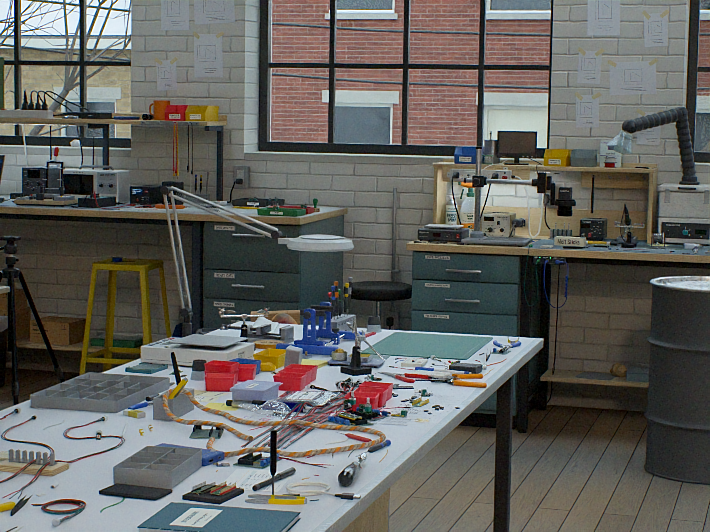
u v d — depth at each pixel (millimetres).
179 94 7721
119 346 7601
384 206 7489
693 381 5832
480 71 7518
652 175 6911
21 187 8007
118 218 7113
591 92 7167
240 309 6953
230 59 7630
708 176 7059
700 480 5856
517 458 6237
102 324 7957
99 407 3256
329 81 7729
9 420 3160
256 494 2568
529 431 6757
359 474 2750
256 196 7662
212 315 6992
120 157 7840
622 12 7093
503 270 6675
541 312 7198
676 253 6468
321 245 3999
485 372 3820
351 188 7525
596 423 6951
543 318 7198
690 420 5850
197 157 7727
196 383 3608
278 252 6877
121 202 7524
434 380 3651
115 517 2441
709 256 6406
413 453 2925
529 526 5231
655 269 7165
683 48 7035
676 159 7091
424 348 4160
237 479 2697
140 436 3031
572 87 7188
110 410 3251
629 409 7260
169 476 2617
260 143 7851
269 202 7186
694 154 7272
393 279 7487
